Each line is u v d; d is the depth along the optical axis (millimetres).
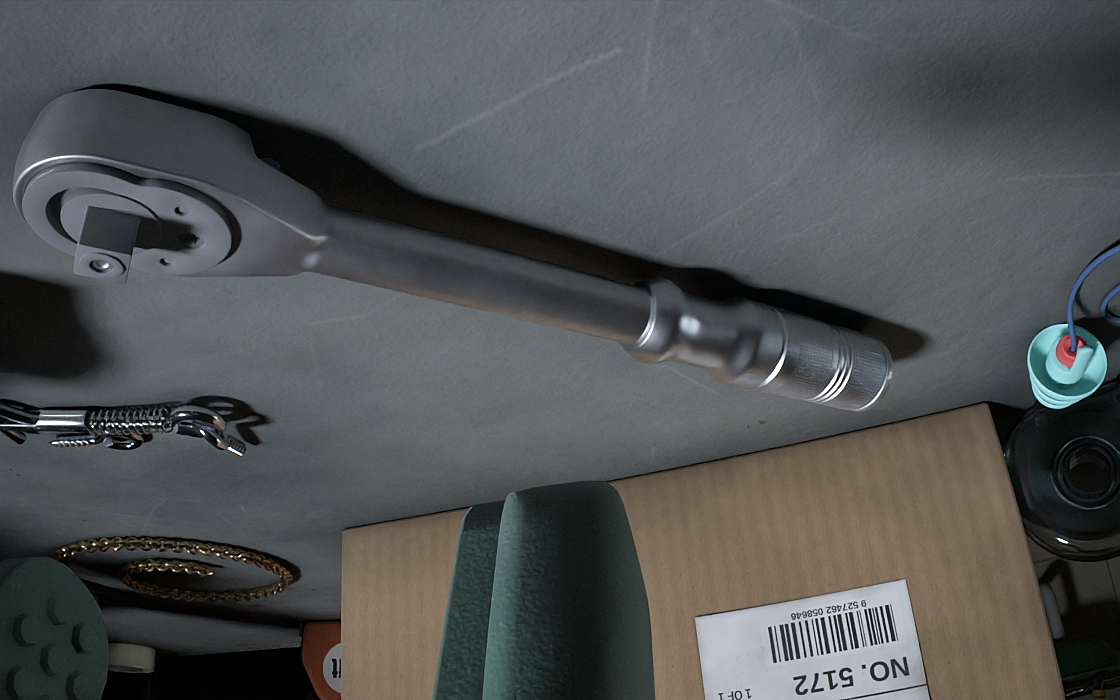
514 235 226
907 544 339
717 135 197
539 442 352
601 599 51
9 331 246
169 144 166
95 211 165
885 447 361
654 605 365
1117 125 199
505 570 54
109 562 473
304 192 190
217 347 265
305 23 159
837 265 251
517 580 53
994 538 328
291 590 548
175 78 167
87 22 151
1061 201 228
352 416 317
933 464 350
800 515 361
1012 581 319
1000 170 214
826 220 230
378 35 164
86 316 242
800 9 165
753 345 246
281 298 244
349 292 244
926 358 313
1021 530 326
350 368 284
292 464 354
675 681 347
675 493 385
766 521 365
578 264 241
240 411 306
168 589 526
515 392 309
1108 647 1639
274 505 398
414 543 416
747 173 210
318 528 433
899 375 324
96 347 259
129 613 596
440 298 210
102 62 161
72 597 73
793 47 174
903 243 243
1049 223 238
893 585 334
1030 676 300
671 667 350
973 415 354
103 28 153
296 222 184
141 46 159
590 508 58
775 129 197
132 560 471
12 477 350
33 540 431
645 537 380
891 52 176
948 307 279
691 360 245
